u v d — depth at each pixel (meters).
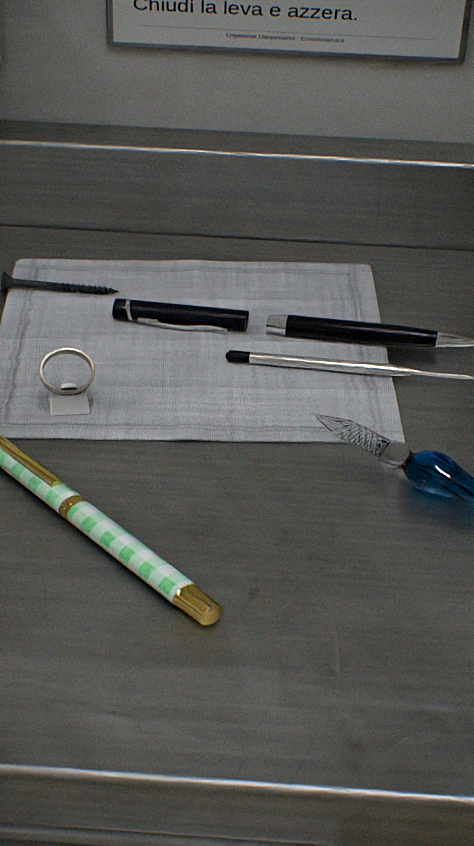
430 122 0.734
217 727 0.469
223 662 0.494
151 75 0.729
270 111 0.736
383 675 0.491
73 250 0.732
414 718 0.475
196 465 0.586
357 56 0.712
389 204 0.732
